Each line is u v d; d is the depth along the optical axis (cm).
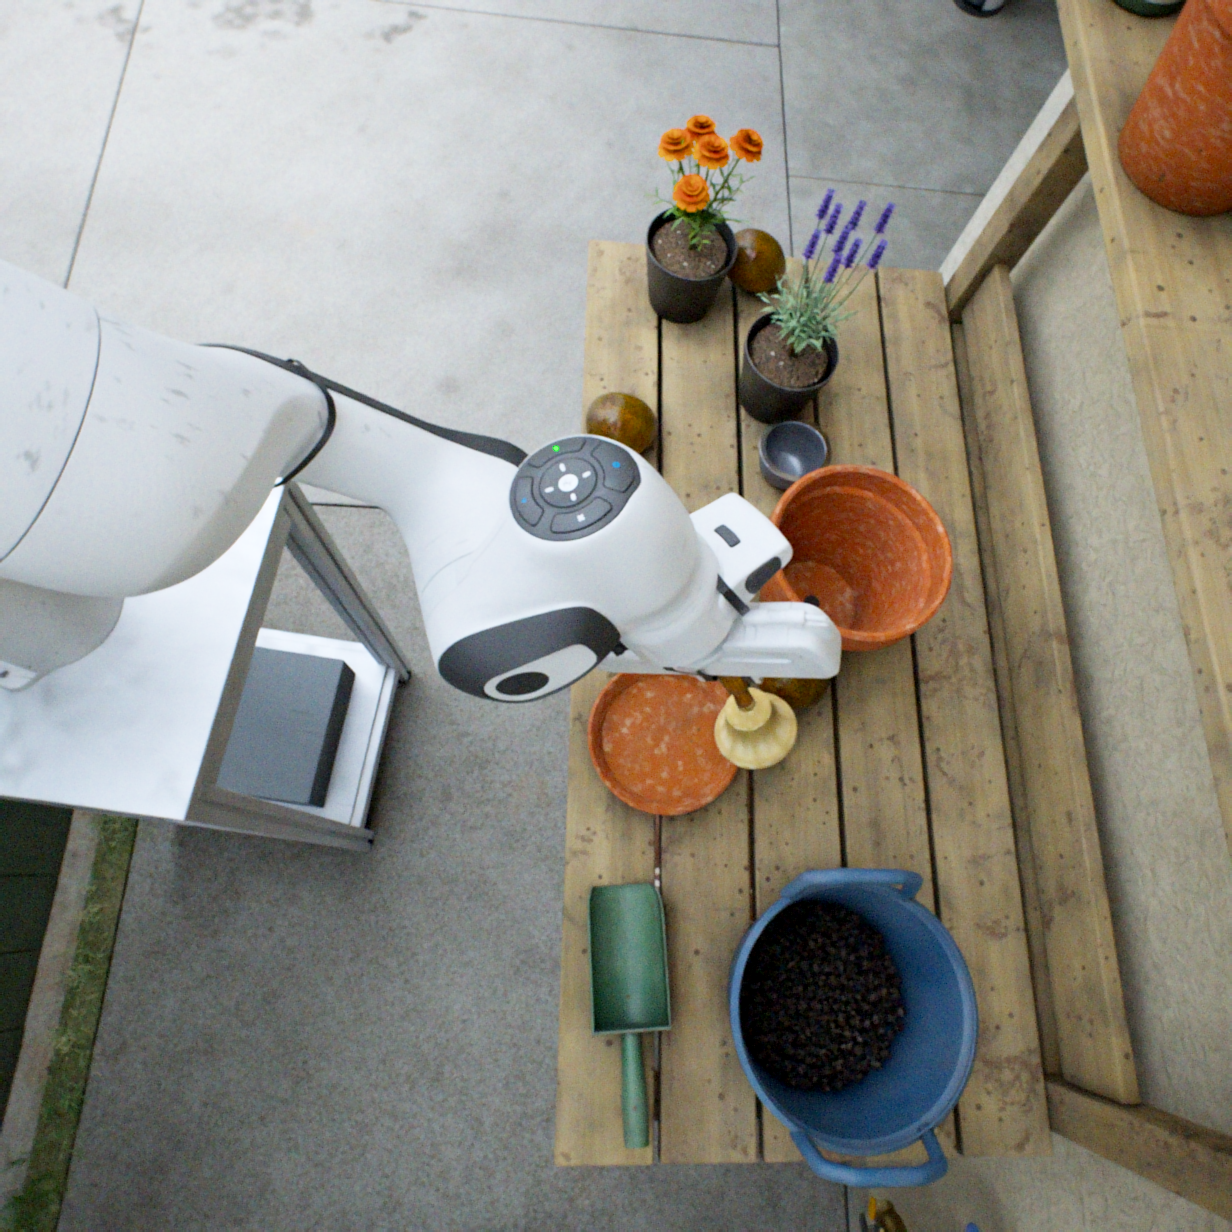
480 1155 147.0
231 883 156.2
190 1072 146.1
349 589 119.0
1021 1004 82.2
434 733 169.0
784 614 55.3
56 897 152.5
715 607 52.1
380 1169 144.7
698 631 52.1
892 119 236.4
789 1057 76.7
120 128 206.5
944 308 108.2
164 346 31.1
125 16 217.6
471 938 157.8
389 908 157.9
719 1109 76.4
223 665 82.5
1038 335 101.1
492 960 157.0
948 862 85.8
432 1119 147.9
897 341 105.7
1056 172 87.0
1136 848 80.4
